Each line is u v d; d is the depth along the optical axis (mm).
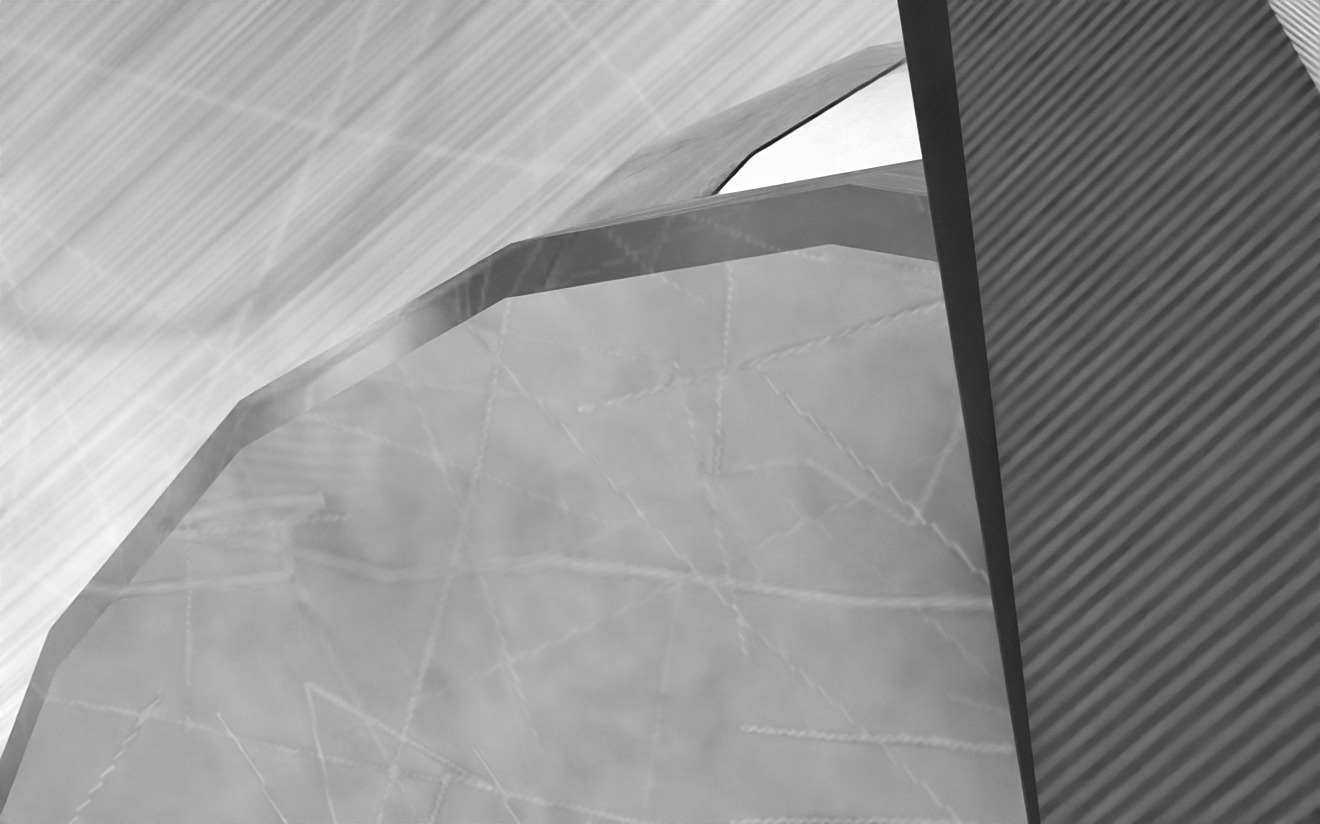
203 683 109
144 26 250
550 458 103
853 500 99
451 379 104
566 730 104
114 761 111
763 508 100
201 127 250
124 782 111
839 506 99
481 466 104
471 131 240
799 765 101
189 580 109
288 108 246
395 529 105
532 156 239
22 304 259
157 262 253
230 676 109
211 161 250
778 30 229
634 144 235
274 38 246
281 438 106
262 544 107
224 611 108
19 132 256
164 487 256
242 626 108
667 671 102
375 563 106
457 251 242
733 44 231
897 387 98
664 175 235
